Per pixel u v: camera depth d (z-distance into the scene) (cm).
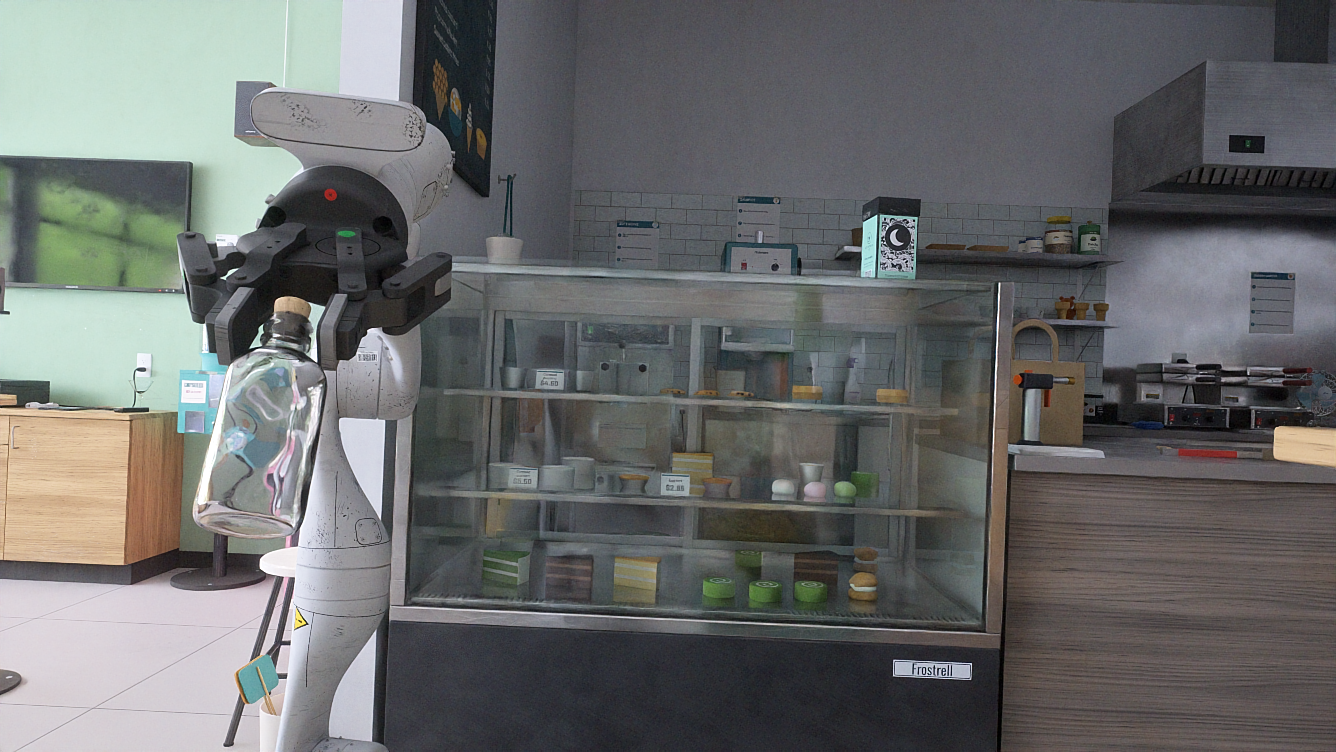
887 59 410.4
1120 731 162.5
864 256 183.8
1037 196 408.4
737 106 411.9
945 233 408.6
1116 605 162.7
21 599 350.7
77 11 419.5
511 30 265.8
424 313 42.2
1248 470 160.1
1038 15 408.9
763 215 410.6
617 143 413.1
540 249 334.3
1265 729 161.9
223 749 221.3
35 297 419.0
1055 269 407.3
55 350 418.6
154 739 225.6
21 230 411.6
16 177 411.9
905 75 410.2
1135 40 407.8
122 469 374.8
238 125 395.4
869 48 410.6
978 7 409.6
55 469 375.5
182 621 329.6
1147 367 378.7
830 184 410.6
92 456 375.1
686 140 412.3
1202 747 162.1
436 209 194.2
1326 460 54.9
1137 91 407.6
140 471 383.5
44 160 411.6
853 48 410.8
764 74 411.7
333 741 85.1
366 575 83.6
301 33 416.9
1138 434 335.4
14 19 420.2
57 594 360.3
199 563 415.6
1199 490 162.5
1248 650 162.1
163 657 288.5
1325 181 386.5
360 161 47.3
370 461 165.9
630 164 412.8
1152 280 406.5
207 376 380.8
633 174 412.8
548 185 347.2
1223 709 162.1
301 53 416.8
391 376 84.9
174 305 417.4
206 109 417.7
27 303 419.0
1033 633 163.0
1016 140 408.8
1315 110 334.3
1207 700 162.2
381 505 165.8
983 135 409.1
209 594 369.8
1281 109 334.6
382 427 165.9
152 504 393.3
